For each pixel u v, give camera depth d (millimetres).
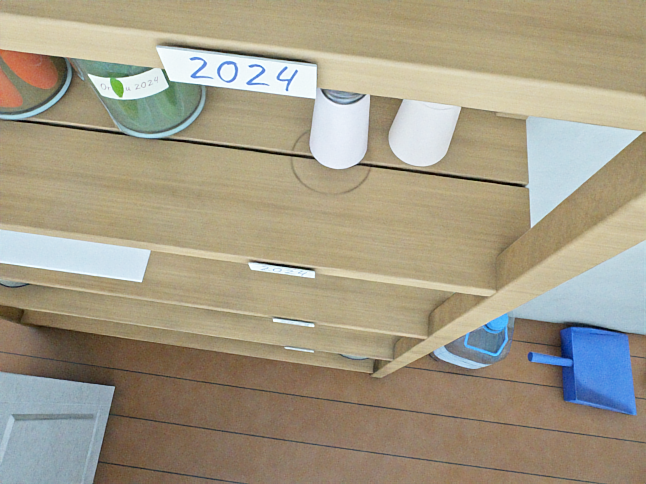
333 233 418
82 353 1308
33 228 412
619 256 859
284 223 420
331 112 369
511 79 164
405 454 1236
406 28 170
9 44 181
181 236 412
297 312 651
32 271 661
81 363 1298
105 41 172
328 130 390
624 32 174
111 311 940
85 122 455
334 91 350
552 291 1109
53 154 440
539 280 354
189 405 1266
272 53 167
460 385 1308
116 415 1250
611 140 544
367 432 1254
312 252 411
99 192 426
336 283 669
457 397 1296
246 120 462
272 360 1319
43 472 961
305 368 1313
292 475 1208
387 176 442
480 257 414
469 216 429
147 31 166
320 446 1237
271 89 180
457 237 421
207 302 652
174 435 1236
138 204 423
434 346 697
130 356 1310
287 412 1267
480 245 418
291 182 437
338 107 367
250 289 661
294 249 411
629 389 1317
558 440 1260
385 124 465
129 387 1278
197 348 1244
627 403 1302
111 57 181
